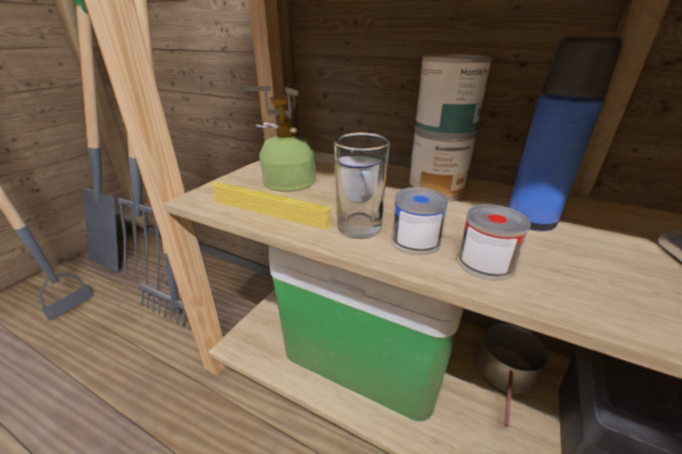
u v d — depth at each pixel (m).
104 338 0.962
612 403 0.507
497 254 0.397
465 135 0.552
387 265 0.443
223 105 1.002
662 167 0.593
